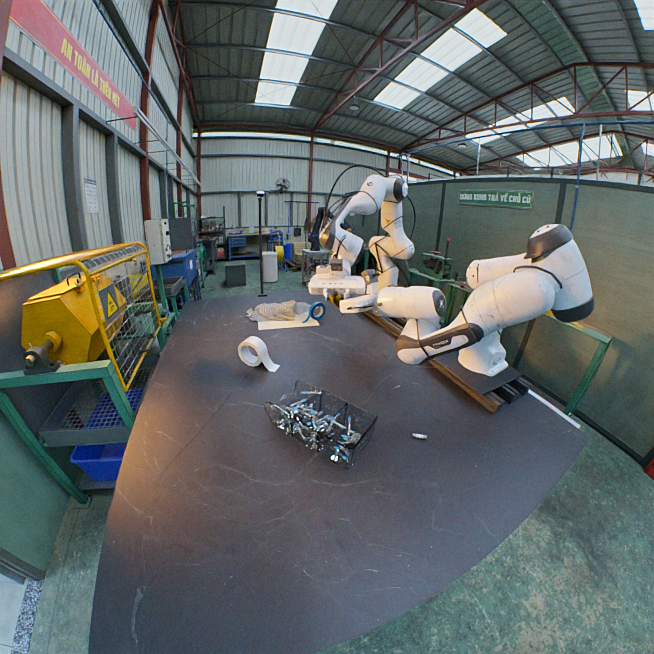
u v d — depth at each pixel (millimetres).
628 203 882
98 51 869
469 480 448
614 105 2386
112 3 637
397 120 6187
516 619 442
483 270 644
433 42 2852
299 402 667
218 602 232
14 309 602
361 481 469
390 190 964
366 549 333
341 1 2118
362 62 3595
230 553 311
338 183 8084
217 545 320
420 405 695
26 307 530
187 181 5566
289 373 832
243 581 270
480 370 768
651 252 812
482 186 2101
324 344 1031
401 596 253
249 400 694
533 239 379
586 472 980
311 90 4837
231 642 180
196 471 457
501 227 2022
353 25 2666
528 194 1649
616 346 1141
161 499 378
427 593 251
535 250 373
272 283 4823
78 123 917
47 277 825
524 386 702
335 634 205
